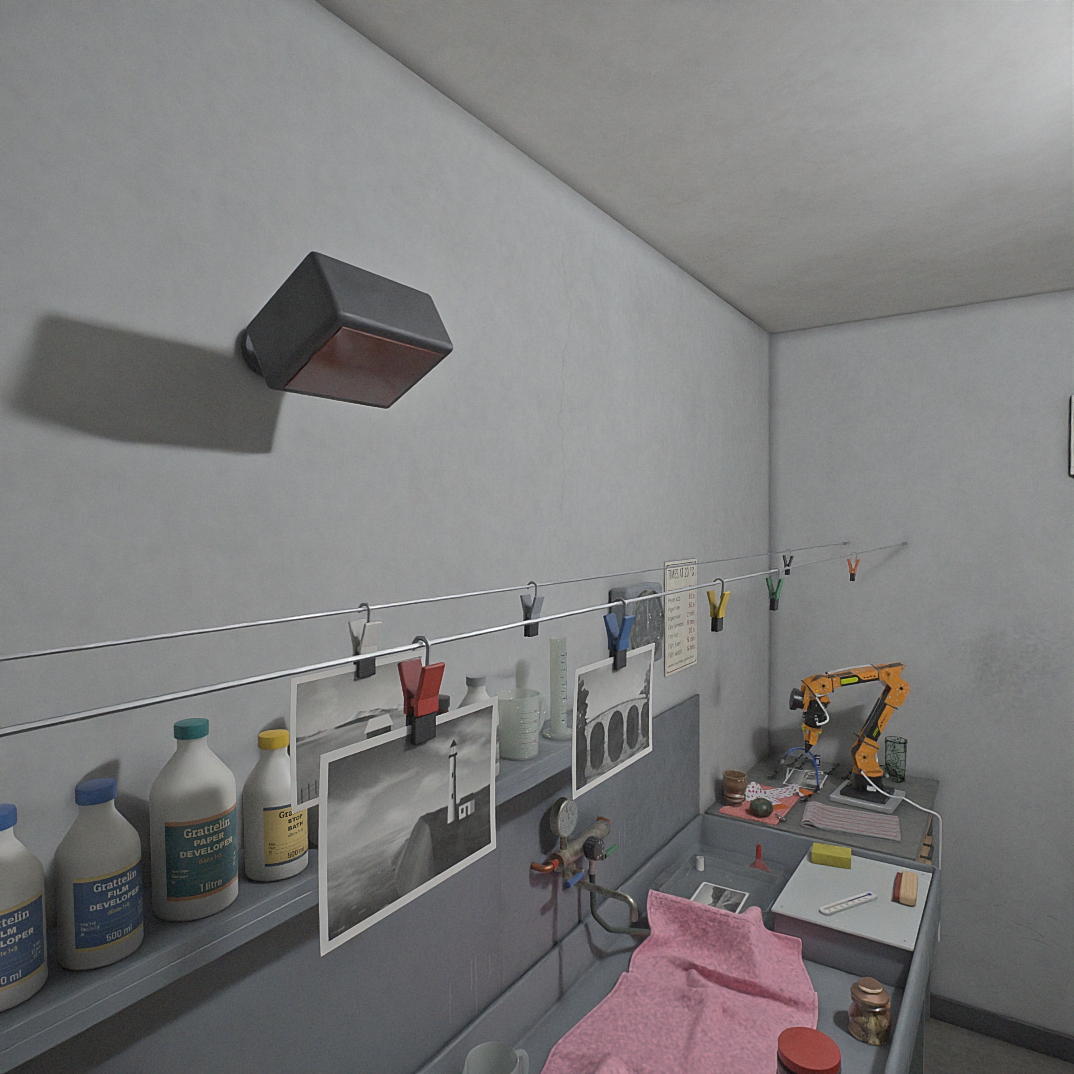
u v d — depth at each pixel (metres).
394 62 1.159
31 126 0.735
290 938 1.000
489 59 1.163
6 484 0.722
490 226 1.373
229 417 0.925
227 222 0.919
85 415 0.782
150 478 0.842
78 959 0.680
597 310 1.721
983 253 2.029
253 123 0.948
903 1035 1.288
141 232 0.829
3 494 0.720
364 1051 1.116
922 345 2.600
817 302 2.477
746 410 2.659
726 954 1.681
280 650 0.994
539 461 1.522
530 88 1.242
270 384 0.810
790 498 2.878
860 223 1.819
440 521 1.265
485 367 1.365
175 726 0.788
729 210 1.739
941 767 2.611
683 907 1.765
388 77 1.148
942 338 2.564
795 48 1.141
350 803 0.459
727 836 2.222
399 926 1.177
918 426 2.616
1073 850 2.399
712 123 1.357
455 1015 1.298
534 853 1.505
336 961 1.069
